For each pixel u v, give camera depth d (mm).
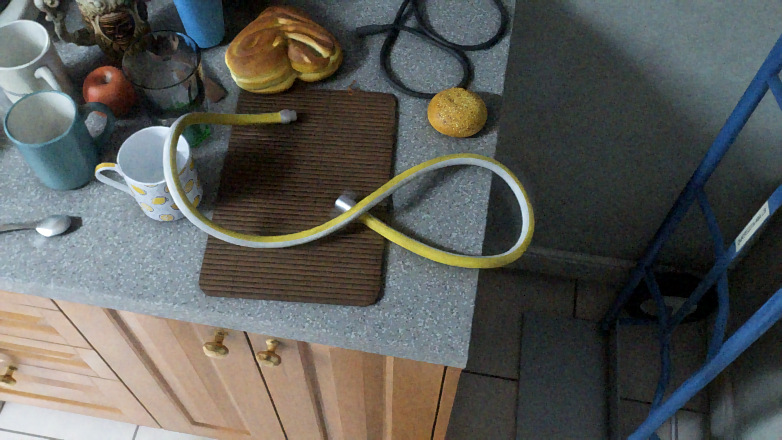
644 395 1765
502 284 1905
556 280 1912
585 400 1751
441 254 892
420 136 1000
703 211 1284
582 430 1716
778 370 1465
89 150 933
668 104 1357
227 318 876
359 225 926
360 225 926
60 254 908
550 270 1900
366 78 1049
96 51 1070
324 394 1205
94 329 1113
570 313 1867
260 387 1210
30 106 917
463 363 867
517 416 1729
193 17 1011
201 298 881
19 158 977
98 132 999
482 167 976
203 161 977
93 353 1211
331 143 987
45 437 1708
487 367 1796
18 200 946
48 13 983
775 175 1469
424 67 1060
